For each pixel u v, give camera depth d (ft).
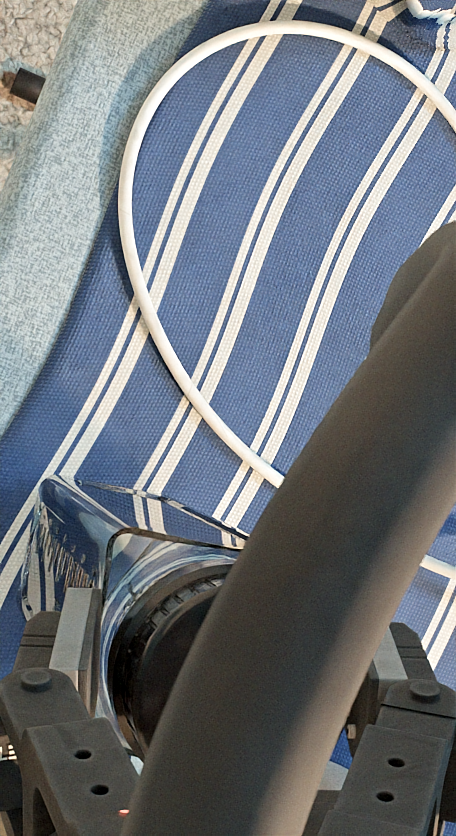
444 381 0.178
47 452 1.268
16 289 1.254
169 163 1.292
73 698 0.624
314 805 0.549
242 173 1.316
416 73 1.355
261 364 1.333
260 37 1.314
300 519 0.168
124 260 1.282
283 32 1.311
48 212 1.260
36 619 0.748
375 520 0.167
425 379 0.178
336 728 0.165
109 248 1.277
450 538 1.409
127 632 0.733
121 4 1.272
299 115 1.332
